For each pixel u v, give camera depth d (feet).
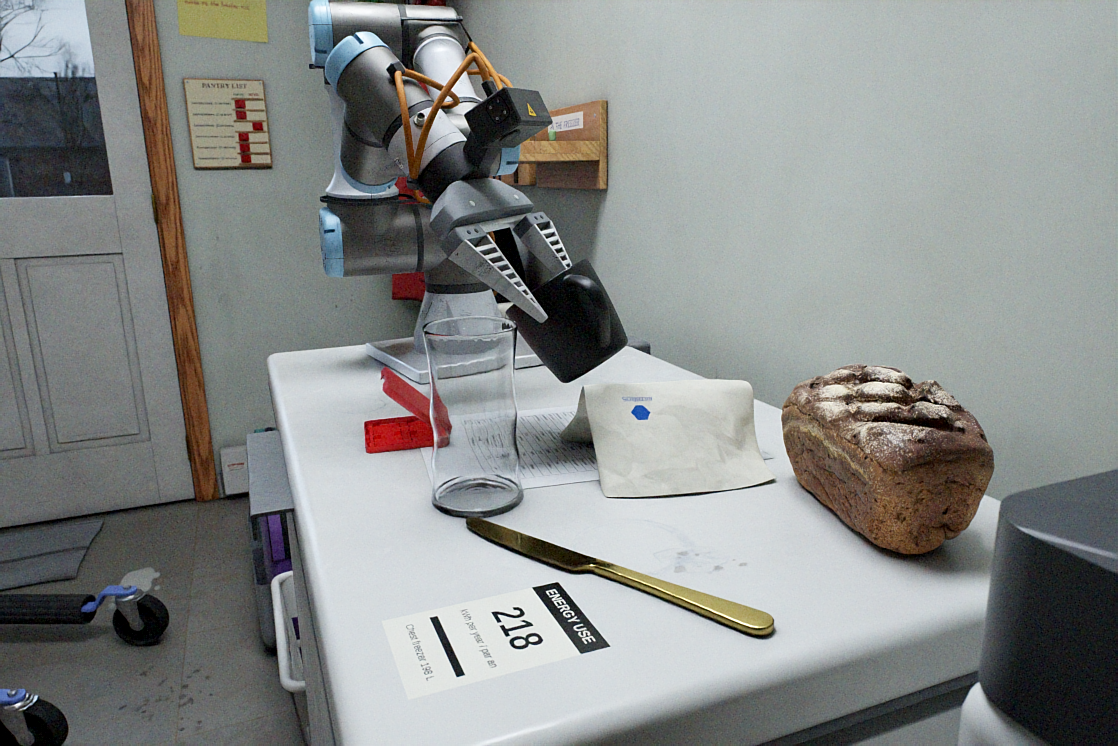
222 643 6.224
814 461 1.904
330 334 9.156
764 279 3.221
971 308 2.317
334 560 1.703
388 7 2.956
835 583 1.567
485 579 1.610
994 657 0.949
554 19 4.914
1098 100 1.917
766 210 3.160
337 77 2.275
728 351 3.521
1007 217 2.177
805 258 2.973
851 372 1.870
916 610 1.466
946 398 1.683
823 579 1.583
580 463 2.236
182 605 6.794
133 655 6.090
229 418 8.937
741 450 2.144
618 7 4.125
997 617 0.941
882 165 2.573
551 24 4.966
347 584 1.602
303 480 2.168
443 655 1.356
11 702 4.855
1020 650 0.907
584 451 2.332
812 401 1.873
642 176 4.082
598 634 1.409
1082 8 1.929
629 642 1.384
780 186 3.064
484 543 1.768
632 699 1.239
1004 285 2.208
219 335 8.702
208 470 8.927
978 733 0.979
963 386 2.373
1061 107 2.003
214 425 8.893
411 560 1.696
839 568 1.626
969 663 1.486
